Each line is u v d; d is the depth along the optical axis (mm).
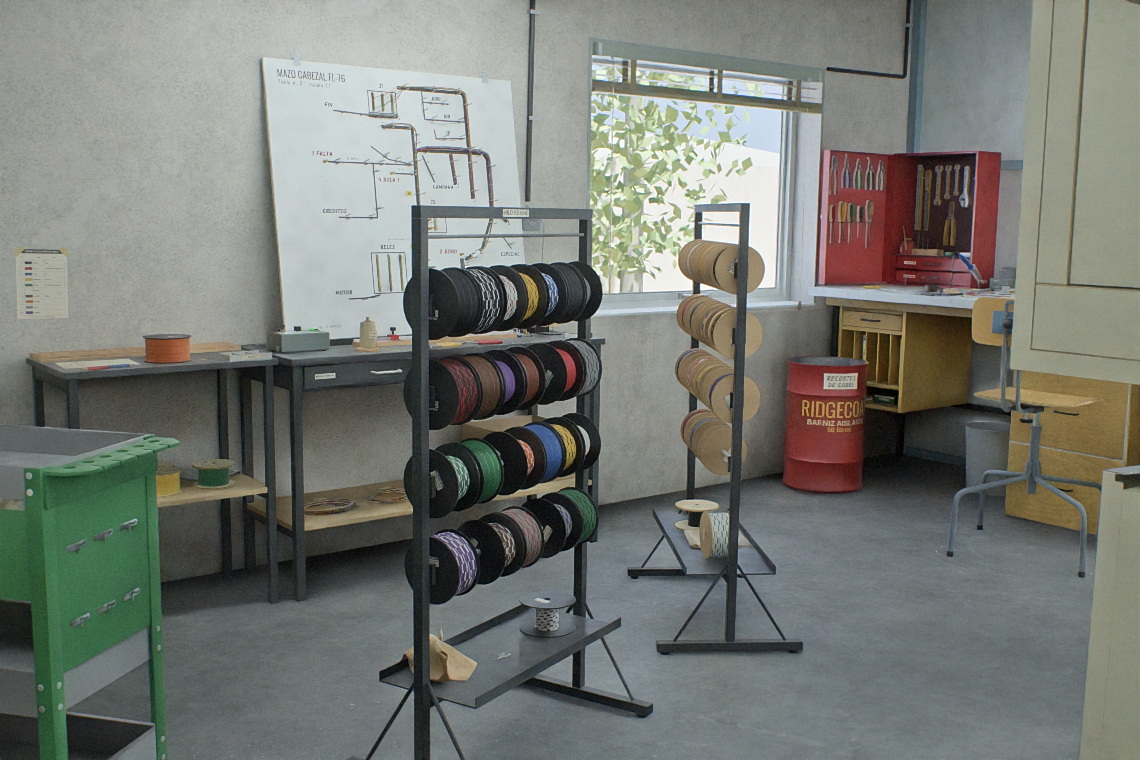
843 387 5338
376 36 4201
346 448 4327
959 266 5735
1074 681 3219
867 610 3787
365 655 3340
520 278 2572
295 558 3772
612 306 5220
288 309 3965
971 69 5833
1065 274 1031
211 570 4063
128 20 3675
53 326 3649
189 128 3833
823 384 5340
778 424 5761
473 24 4439
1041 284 1051
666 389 5275
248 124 3953
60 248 3631
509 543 2641
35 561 2100
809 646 3462
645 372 5185
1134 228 980
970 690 3150
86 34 3604
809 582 4071
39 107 3547
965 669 3298
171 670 3205
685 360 3892
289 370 3698
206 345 3857
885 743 2825
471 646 2787
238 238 3980
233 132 3925
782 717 2966
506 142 4527
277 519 3863
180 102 3805
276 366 3780
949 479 5717
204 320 3942
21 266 3570
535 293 2635
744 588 3995
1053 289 1041
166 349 3504
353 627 3563
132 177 3741
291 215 3981
